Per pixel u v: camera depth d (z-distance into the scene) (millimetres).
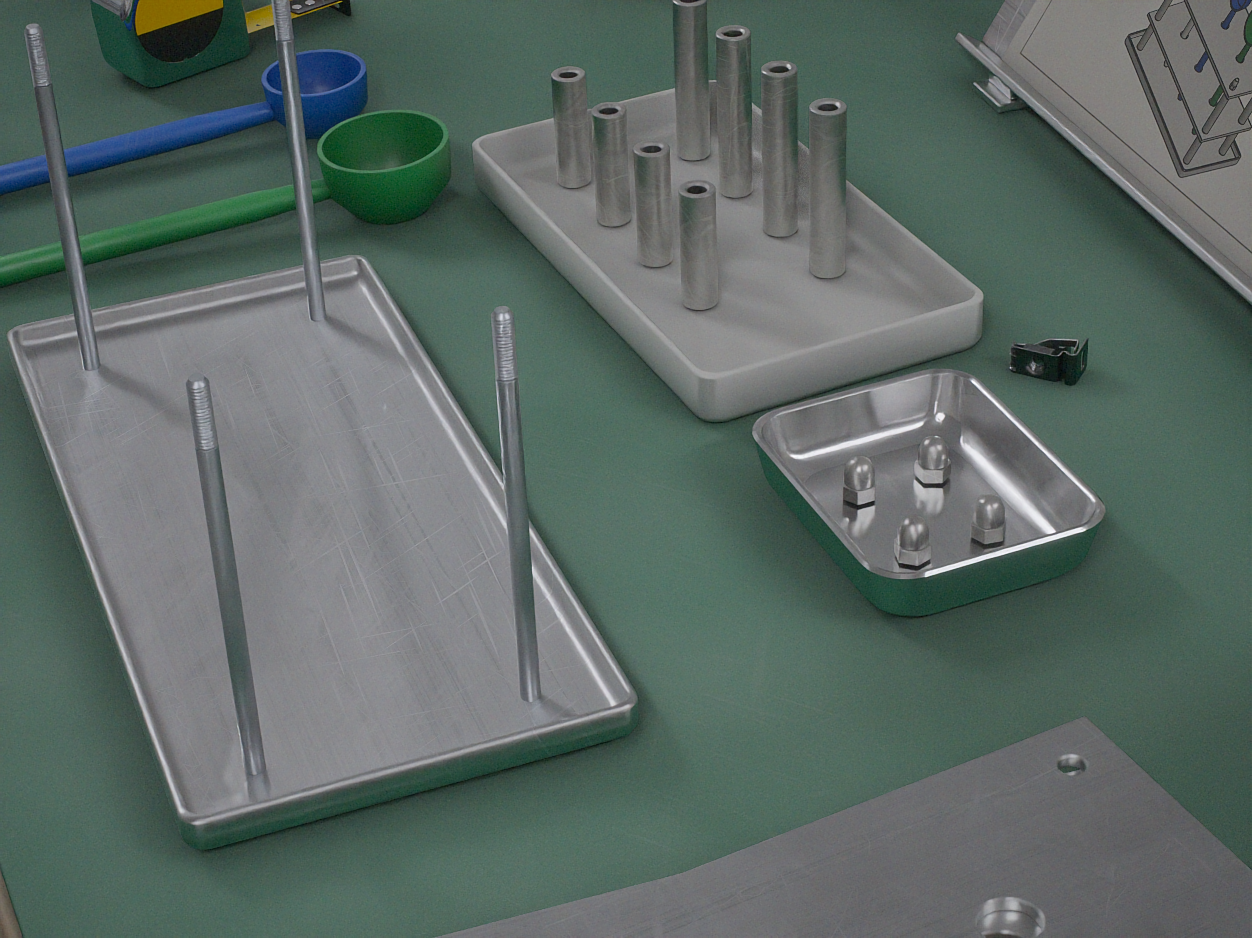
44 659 791
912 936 644
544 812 726
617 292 919
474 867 708
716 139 1049
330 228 1007
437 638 779
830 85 1092
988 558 779
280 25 872
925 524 803
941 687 764
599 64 1117
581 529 836
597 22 1152
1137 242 974
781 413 848
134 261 992
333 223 1010
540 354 925
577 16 1158
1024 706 755
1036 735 704
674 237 984
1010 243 977
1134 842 668
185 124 1052
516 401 699
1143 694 757
